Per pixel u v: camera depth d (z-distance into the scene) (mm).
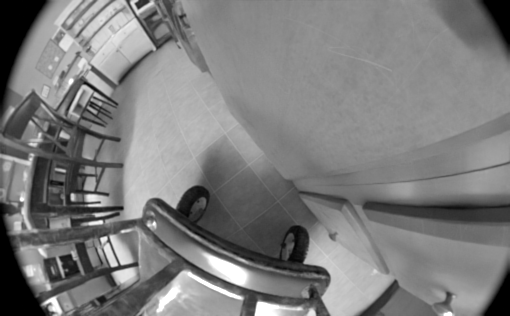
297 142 142
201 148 577
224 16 59
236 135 592
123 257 343
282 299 135
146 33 730
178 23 352
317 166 136
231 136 591
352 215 139
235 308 160
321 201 222
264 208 508
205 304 156
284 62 67
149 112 662
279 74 81
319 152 113
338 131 72
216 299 167
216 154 569
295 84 76
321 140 97
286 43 52
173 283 170
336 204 165
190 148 578
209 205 509
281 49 59
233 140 585
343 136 71
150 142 594
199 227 249
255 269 202
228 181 537
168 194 516
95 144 629
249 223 491
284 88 90
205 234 234
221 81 237
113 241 367
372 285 324
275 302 127
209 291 175
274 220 494
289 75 74
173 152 574
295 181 380
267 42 61
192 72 746
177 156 568
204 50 168
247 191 527
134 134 618
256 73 106
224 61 141
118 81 895
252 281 192
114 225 97
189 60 810
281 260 231
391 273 92
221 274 195
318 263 428
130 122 654
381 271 106
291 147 170
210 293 173
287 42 51
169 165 555
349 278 378
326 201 200
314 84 62
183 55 859
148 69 880
